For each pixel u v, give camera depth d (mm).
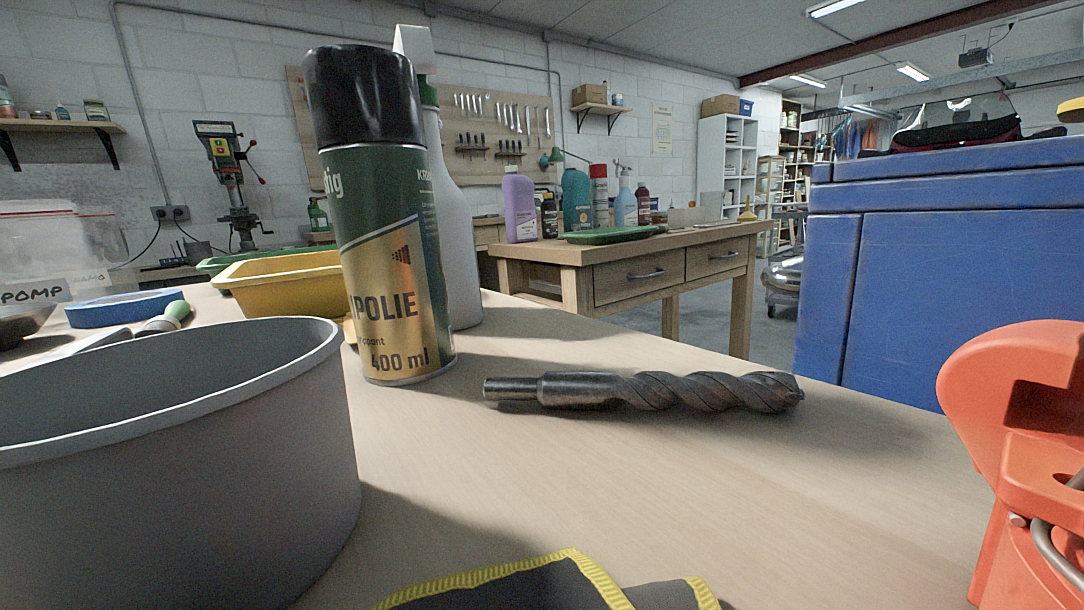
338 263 657
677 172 4586
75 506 75
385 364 245
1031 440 74
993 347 77
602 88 3433
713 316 3064
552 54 3328
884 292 215
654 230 1143
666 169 4460
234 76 2152
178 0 1970
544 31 3204
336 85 204
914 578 103
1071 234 159
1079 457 68
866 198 213
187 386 149
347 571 118
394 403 225
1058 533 69
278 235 2398
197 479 86
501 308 425
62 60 1780
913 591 100
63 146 1826
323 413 114
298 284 403
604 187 1392
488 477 157
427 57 308
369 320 239
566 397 195
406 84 222
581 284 993
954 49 4402
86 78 1833
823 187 229
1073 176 156
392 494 151
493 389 206
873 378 228
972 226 183
